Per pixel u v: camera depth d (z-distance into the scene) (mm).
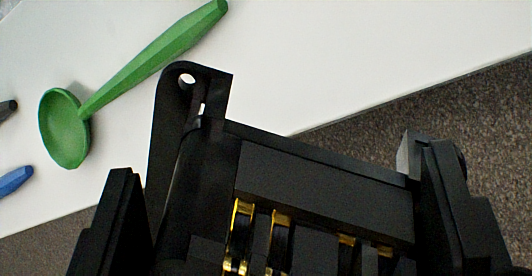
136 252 168
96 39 585
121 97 587
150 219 221
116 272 150
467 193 149
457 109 1397
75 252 163
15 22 666
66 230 2695
